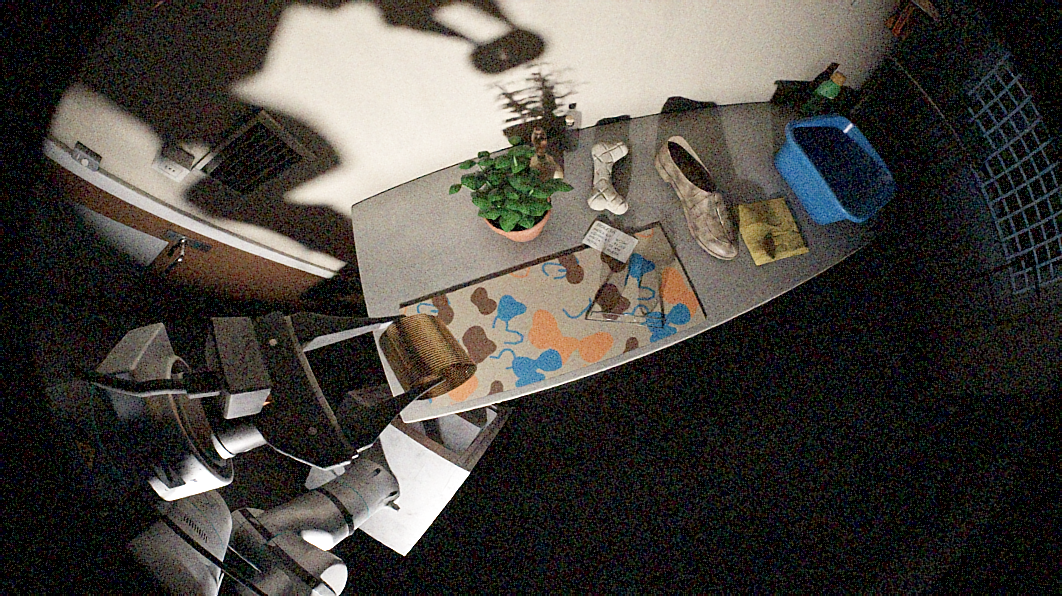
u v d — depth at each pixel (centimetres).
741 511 100.3
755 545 90.9
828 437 106.6
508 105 51.1
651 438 116.7
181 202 31.2
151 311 49.3
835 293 128.3
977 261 58.6
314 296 105.3
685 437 115.6
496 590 91.7
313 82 29.4
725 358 124.2
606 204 56.2
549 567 97.4
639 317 52.9
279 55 22.0
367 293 56.4
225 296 71.7
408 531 49.2
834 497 92.7
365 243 59.3
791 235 55.3
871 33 31.3
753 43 43.0
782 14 33.0
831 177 59.4
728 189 59.3
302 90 29.6
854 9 24.9
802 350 122.0
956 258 76.2
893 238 128.9
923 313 109.8
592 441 117.8
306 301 106.7
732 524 98.3
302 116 34.1
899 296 119.1
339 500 36.6
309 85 29.5
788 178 57.6
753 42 42.7
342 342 133.0
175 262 36.9
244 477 75.1
